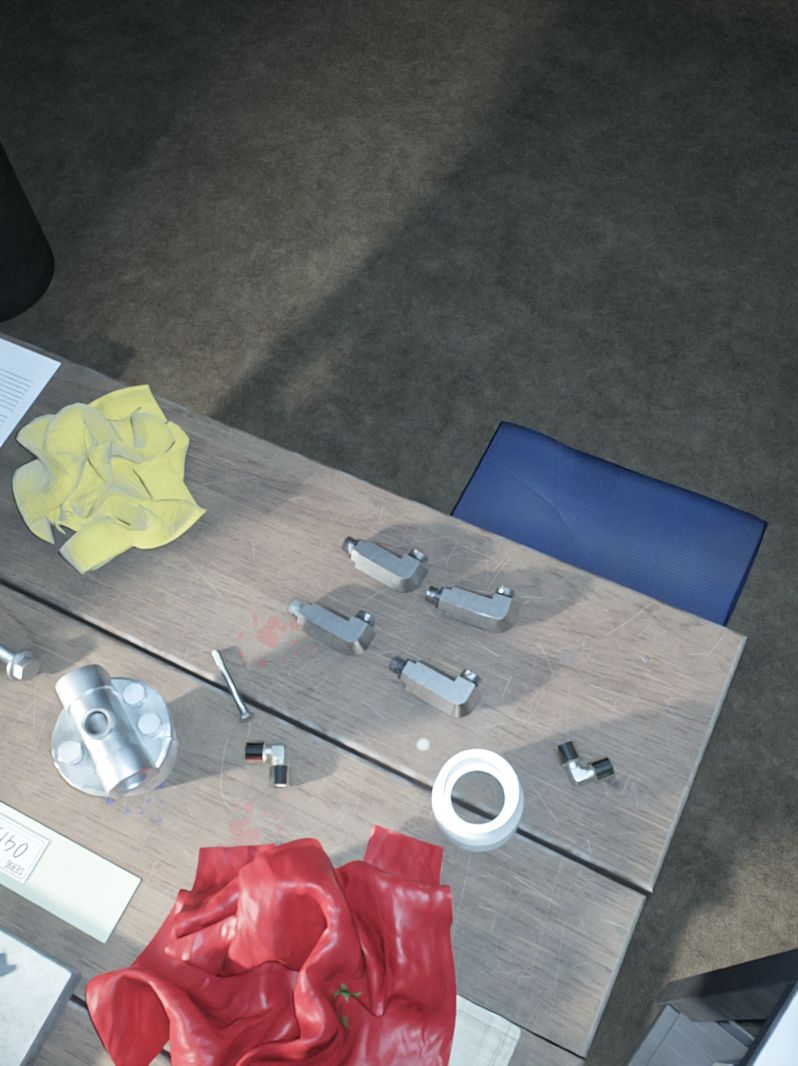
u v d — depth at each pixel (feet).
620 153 7.193
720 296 6.616
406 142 7.385
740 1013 3.507
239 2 8.153
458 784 2.651
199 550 2.993
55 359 3.324
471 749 2.687
